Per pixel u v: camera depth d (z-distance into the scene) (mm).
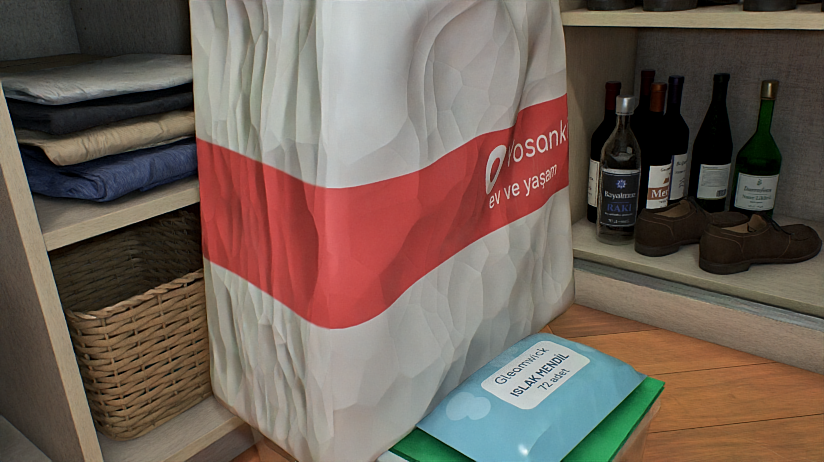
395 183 472
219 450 887
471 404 577
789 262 1201
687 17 1046
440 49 491
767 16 977
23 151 813
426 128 490
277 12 454
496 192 643
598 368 614
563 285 779
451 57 504
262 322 542
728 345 1116
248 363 579
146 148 777
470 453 553
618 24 1118
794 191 1403
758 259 1185
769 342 1071
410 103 461
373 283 483
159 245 1121
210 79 519
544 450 536
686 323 1151
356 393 509
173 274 1122
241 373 593
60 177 714
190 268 1084
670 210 1314
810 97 1330
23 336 704
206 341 870
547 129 688
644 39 1499
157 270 1158
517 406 565
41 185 713
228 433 894
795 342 1045
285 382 546
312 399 519
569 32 1242
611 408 601
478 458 547
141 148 737
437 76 503
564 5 1206
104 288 1233
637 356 1105
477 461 546
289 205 473
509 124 600
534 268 719
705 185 1430
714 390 1009
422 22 438
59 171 736
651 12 1089
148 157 722
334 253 457
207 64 518
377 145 440
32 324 671
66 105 723
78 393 684
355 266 467
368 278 477
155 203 712
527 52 586
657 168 1333
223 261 566
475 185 575
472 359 641
